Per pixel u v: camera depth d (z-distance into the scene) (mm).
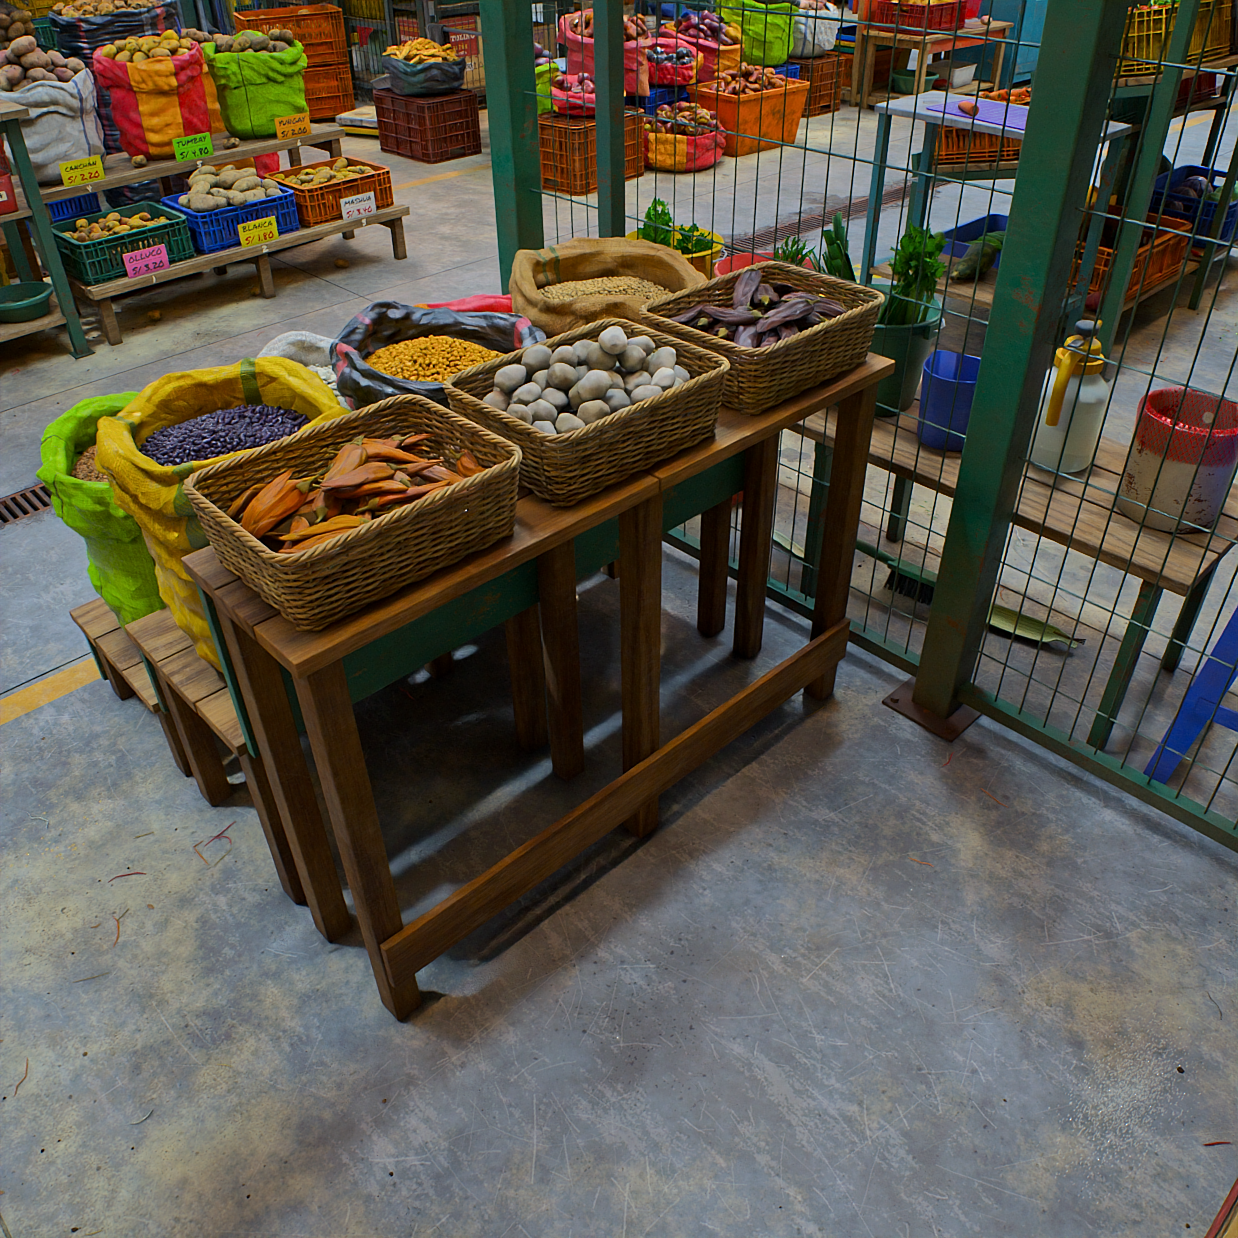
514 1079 1437
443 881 1716
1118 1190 1295
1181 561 1688
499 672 2141
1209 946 1584
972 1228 1265
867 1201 1296
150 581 1741
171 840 1790
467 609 1577
